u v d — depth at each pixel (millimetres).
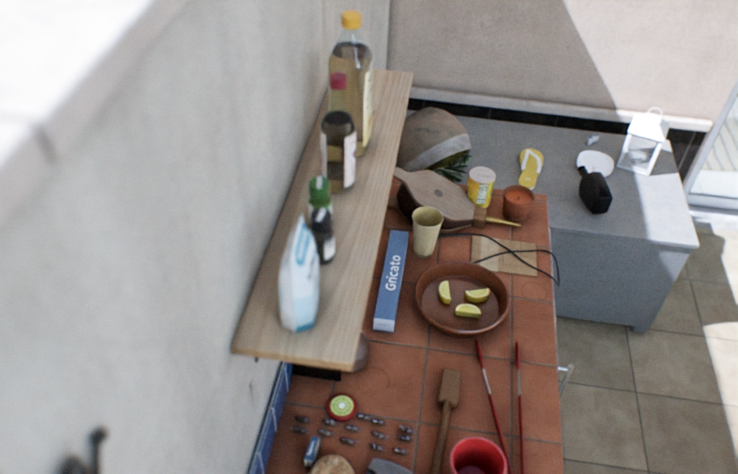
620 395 2550
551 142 2782
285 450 1370
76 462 537
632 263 2492
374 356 1550
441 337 1599
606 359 2670
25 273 462
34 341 484
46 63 464
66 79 451
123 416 655
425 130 2350
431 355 1559
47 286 492
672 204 2525
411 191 1826
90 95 470
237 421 1111
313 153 1353
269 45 1003
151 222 661
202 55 738
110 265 586
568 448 2379
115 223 585
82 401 568
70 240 515
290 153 1243
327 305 1066
